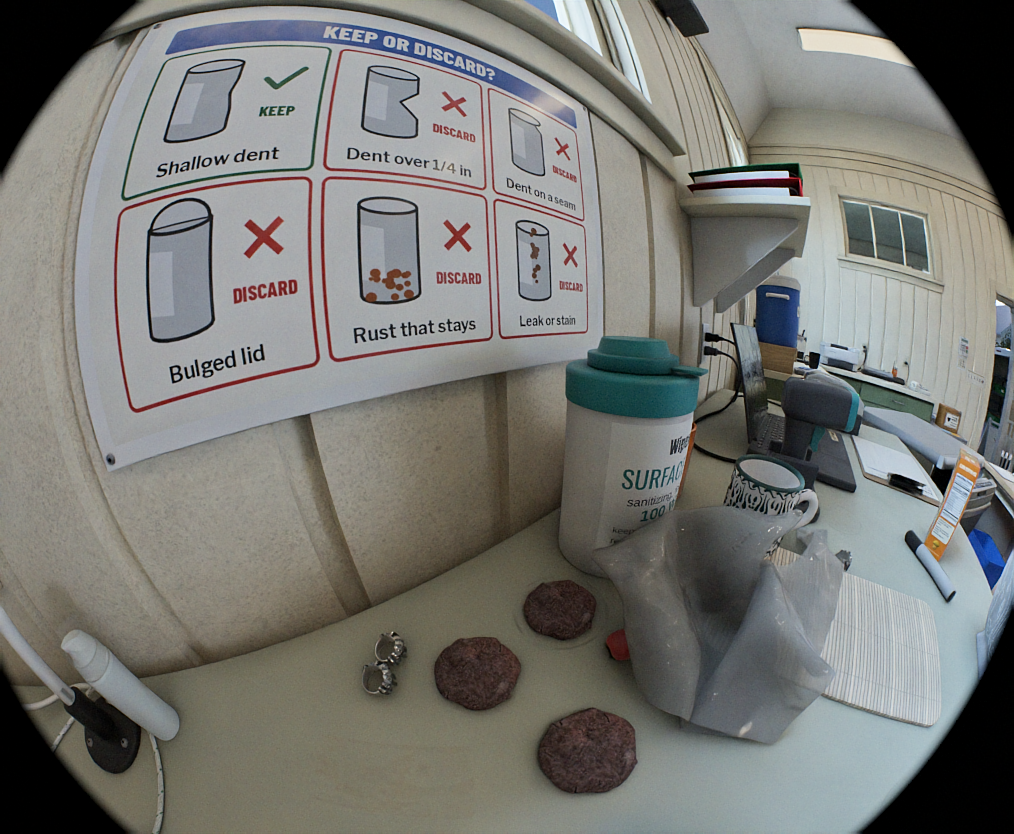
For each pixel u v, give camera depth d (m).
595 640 0.192
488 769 0.103
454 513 0.293
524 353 0.292
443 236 0.209
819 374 0.514
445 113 0.172
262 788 0.056
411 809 0.073
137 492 0.110
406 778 0.094
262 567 0.181
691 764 0.080
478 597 0.244
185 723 0.070
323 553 0.228
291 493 0.190
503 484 0.339
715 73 0.826
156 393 0.111
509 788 0.091
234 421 0.150
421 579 0.286
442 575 0.271
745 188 0.374
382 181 0.167
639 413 0.197
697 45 0.605
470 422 0.280
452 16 0.119
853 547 0.182
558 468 0.386
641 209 0.394
